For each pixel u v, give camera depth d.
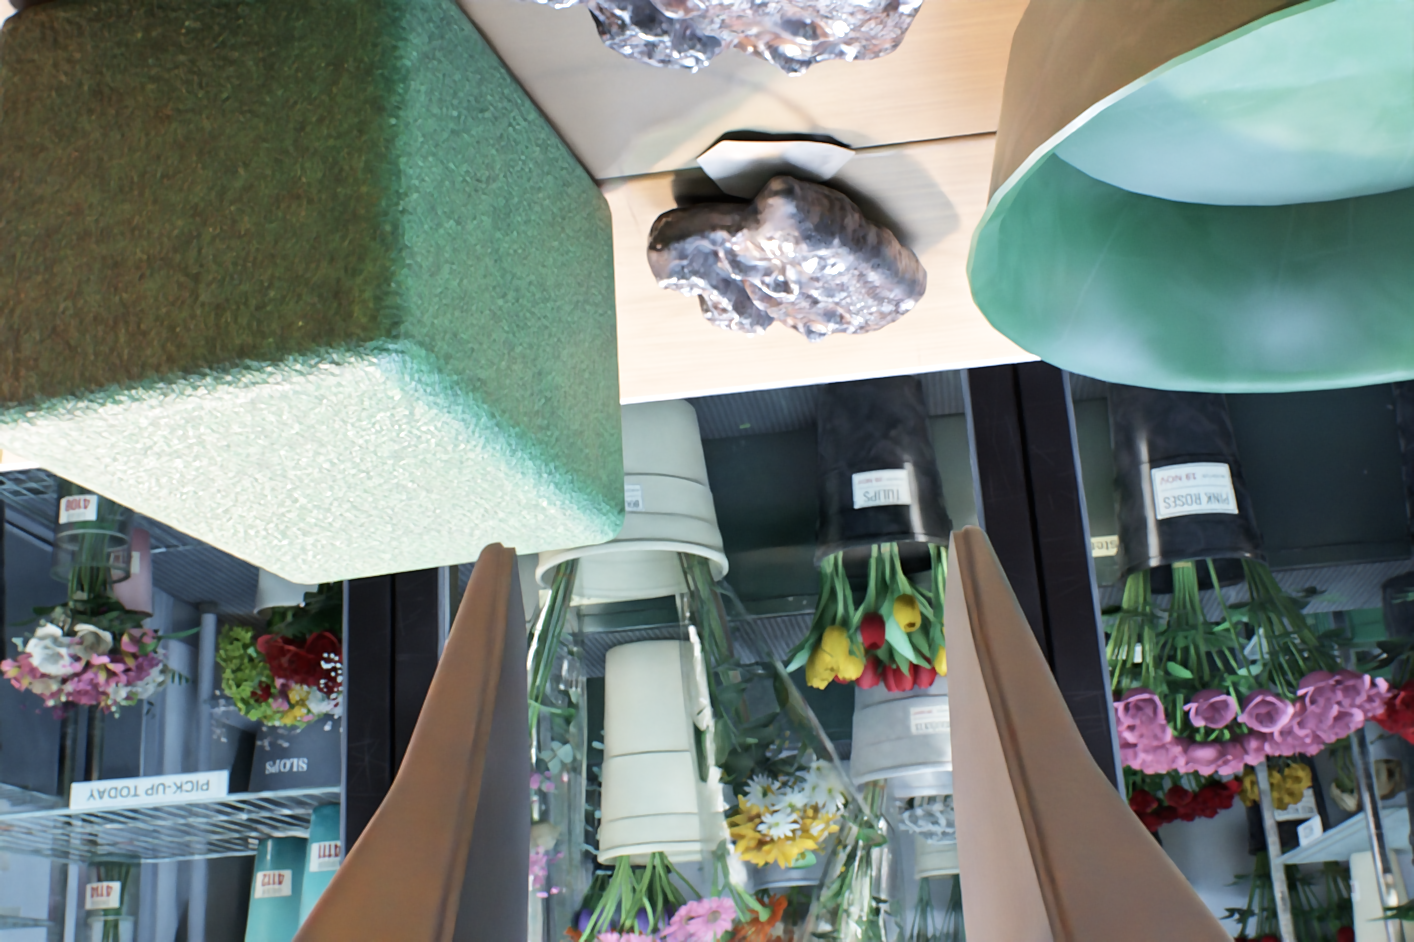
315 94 0.264
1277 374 0.379
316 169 0.259
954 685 0.158
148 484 0.290
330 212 0.256
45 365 0.262
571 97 0.329
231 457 0.280
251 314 0.254
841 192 0.373
